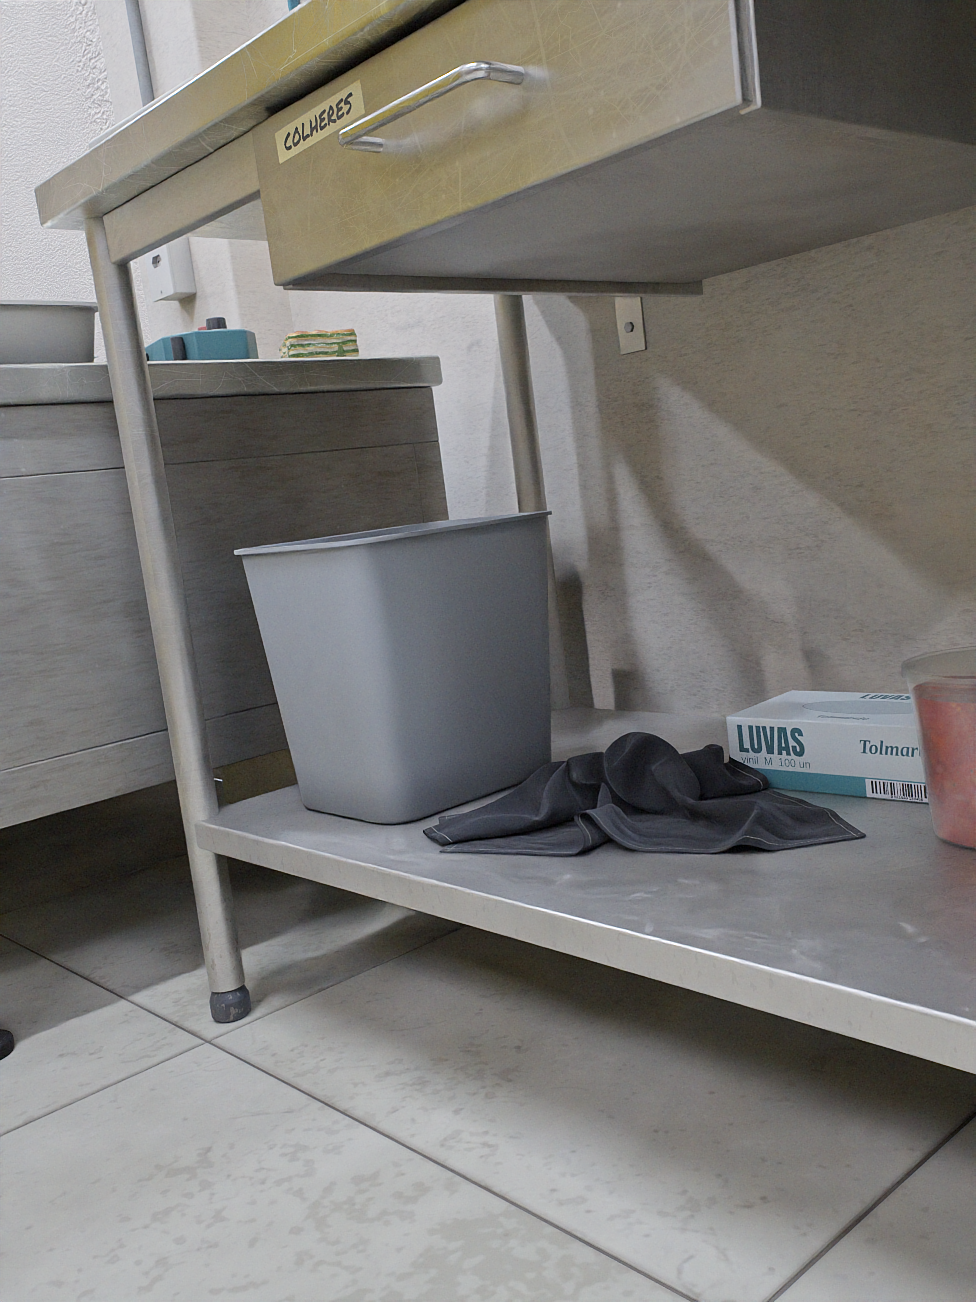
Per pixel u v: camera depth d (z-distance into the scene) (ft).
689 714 4.937
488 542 3.800
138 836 6.843
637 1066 3.502
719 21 2.031
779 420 4.376
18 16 8.155
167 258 6.411
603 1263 2.663
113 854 6.529
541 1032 3.790
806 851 2.989
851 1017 2.220
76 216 3.771
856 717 3.424
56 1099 3.770
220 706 4.521
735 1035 3.616
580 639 5.322
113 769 4.245
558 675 5.186
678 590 4.862
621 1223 2.793
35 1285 2.856
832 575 4.329
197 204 3.380
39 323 4.115
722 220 3.136
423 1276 2.696
